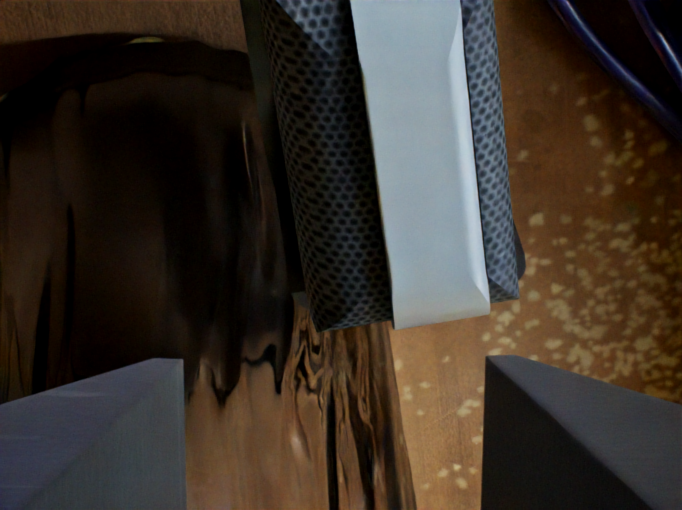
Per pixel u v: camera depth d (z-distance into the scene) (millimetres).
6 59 367
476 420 429
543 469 87
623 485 73
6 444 79
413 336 414
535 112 387
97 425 83
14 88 371
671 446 78
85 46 368
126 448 87
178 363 99
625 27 379
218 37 370
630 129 392
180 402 100
